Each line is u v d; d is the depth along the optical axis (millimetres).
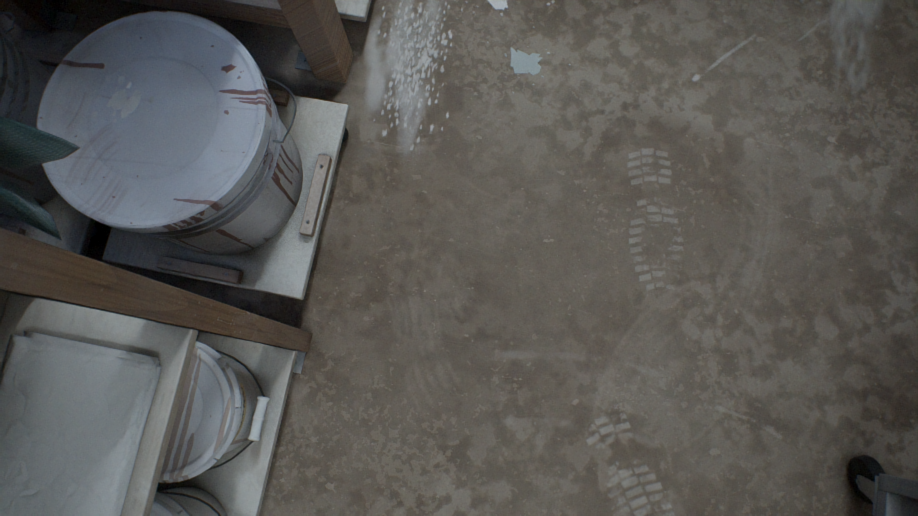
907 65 1262
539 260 1195
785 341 1160
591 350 1162
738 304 1174
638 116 1248
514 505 1111
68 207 1129
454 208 1217
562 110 1253
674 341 1163
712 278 1184
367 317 1179
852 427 1129
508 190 1222
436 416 1143
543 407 1143
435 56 1279
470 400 1147
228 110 864
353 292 1188
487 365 1159
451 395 1149
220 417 879
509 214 1213
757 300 1175
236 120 861
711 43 1277
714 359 1155
